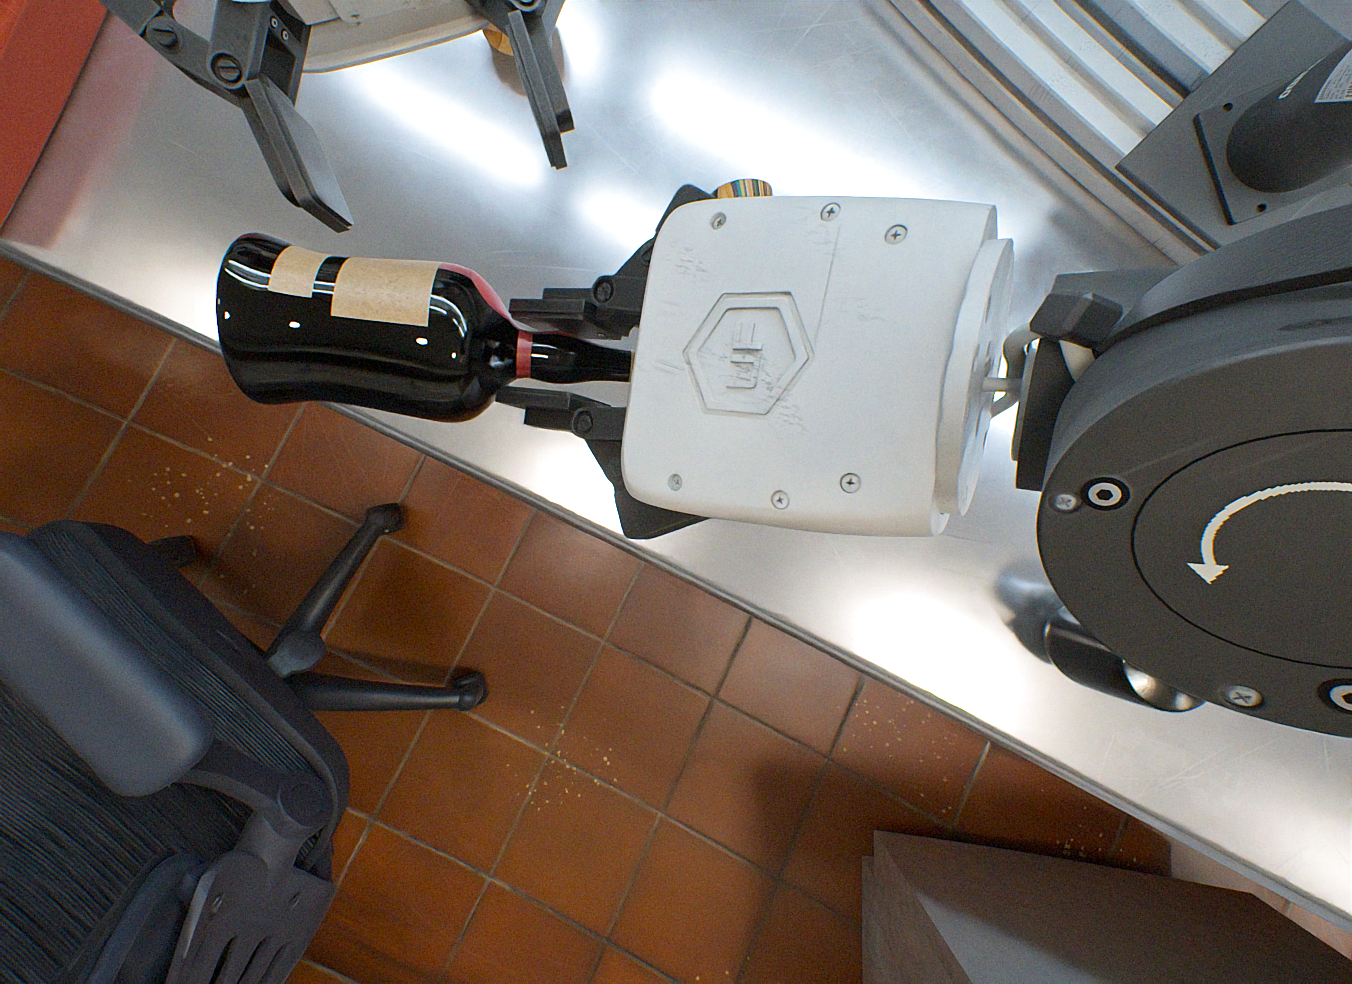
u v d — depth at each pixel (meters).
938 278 0.168
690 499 0.198
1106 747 0.517
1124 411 0.101
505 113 0.533
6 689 0.770
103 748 0.601
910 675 0.518
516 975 1.320
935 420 0.166
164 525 1.348
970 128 0.533
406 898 1.325
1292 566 0.100
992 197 0.531
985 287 0.156
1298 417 0.093
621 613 1.343
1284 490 0.097
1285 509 0.097
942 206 0.172
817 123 0.533
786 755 1.335
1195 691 0.111
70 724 0.602
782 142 0.533
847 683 1.340
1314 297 0.110
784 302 0.186
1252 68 0.487
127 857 0.782
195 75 0.250
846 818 1.331
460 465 0.526
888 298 0.173
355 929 1.323
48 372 1.358
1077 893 1.159
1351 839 0.516
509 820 1.329
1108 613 0.113
